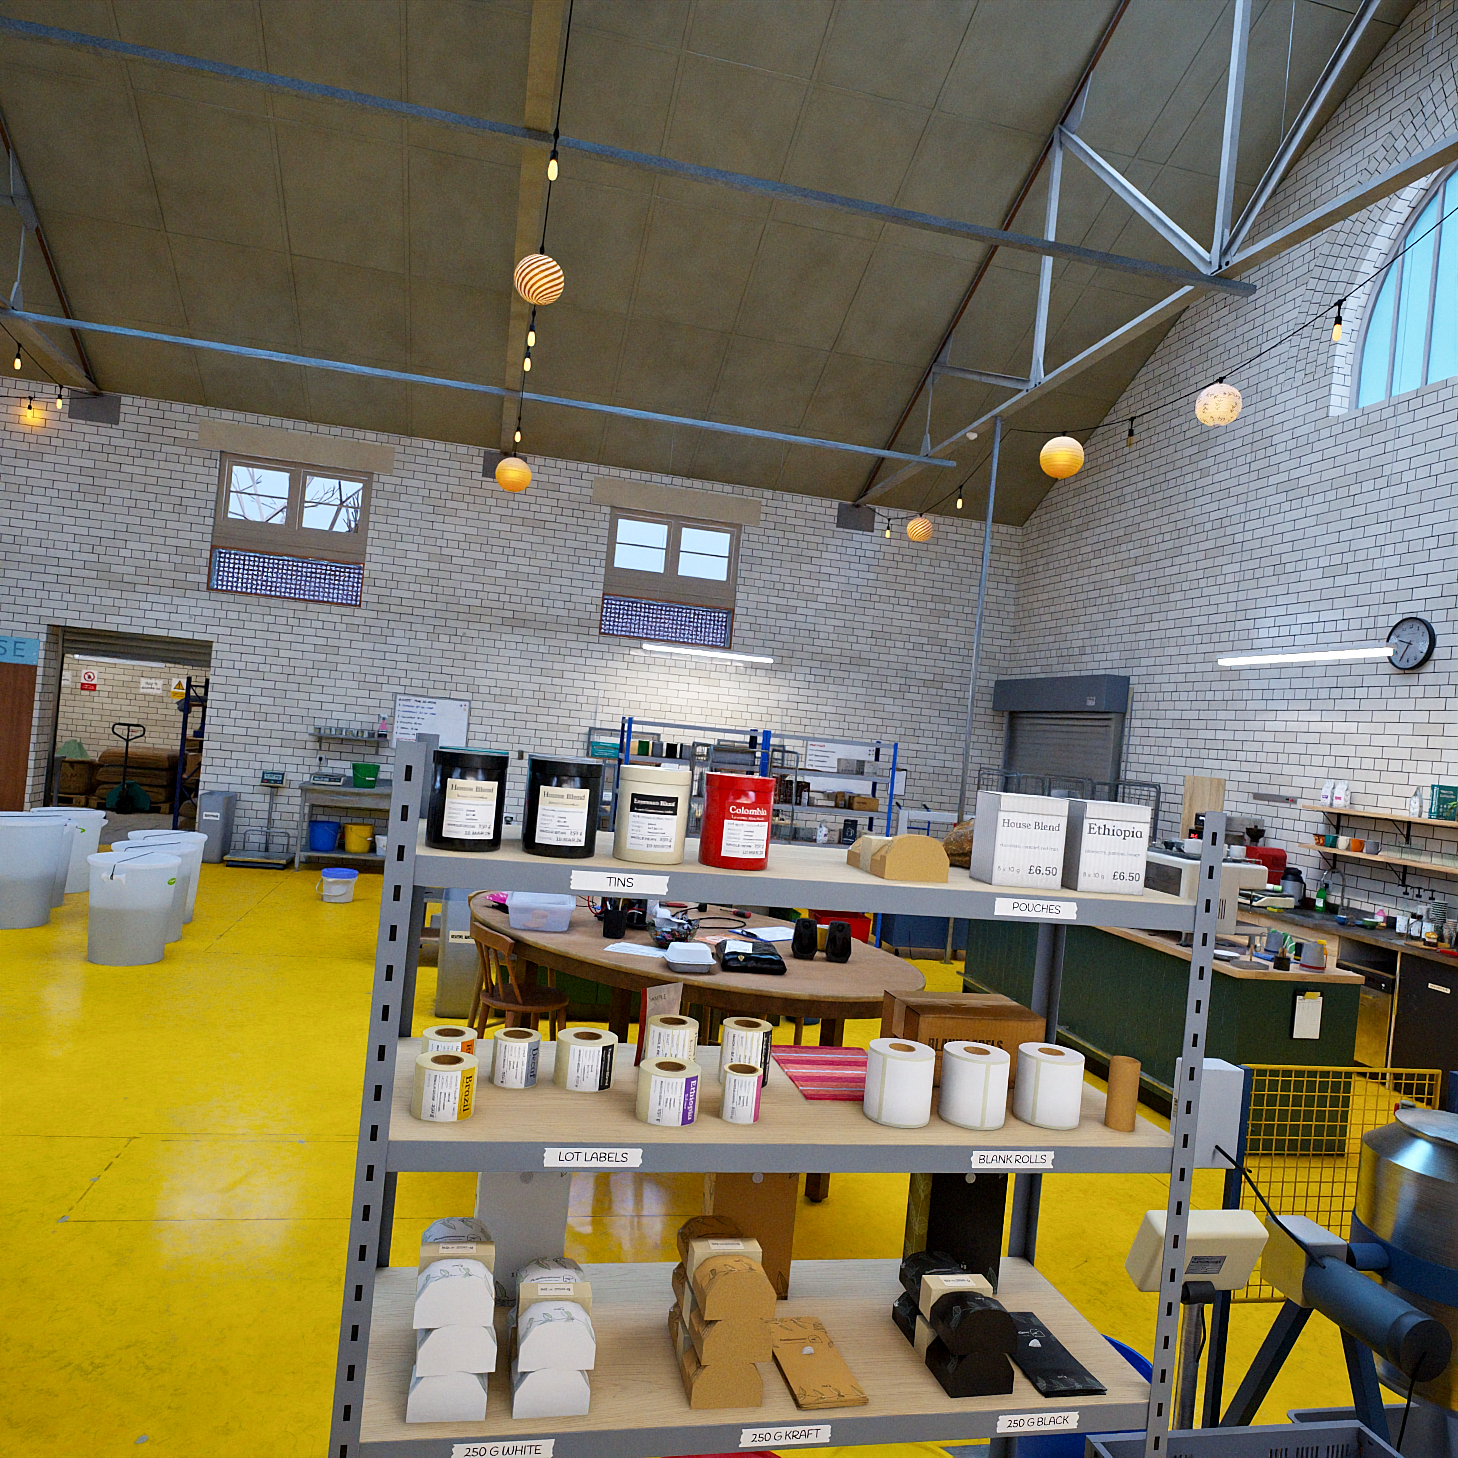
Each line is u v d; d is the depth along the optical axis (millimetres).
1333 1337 3633
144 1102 4669
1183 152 9131
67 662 15506
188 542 11371
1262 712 9030
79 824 8872
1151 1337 3521
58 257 9760
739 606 12703
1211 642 9750
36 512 11049
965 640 13346
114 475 11202
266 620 11556
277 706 11598
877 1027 7081
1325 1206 4768
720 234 9717
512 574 12117
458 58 8306
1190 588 10116
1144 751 10577
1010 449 12249
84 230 9526
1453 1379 2402
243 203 9335
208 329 10504
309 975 7025
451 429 11762
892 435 11989
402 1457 1351
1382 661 7870
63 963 6751
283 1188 3988
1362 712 8005
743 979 3716
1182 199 9520
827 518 12920
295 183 9183
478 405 11463
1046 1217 4373
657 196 9370
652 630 12736
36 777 11195
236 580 11726
